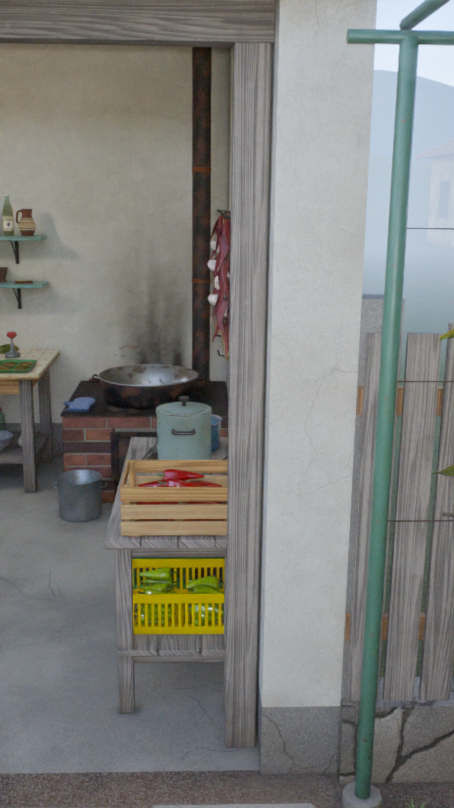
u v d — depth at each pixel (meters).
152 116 5.305
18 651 3.395
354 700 2.585
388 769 2.652
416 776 2.662
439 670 2.569
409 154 2.046
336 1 2.116
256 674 2.883
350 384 2.375
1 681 3.188
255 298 2.433
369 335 2.292
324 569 2.520
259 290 2.427
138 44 2.314
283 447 2.416
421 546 2.460
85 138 5.325
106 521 4.735
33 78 5.223
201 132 5.170
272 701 2.630
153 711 3.015
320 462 2.432
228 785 2.645
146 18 2.230
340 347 2.346
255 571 2.656
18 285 5.315
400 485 2.408
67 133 5.313
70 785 2.636
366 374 2.320
